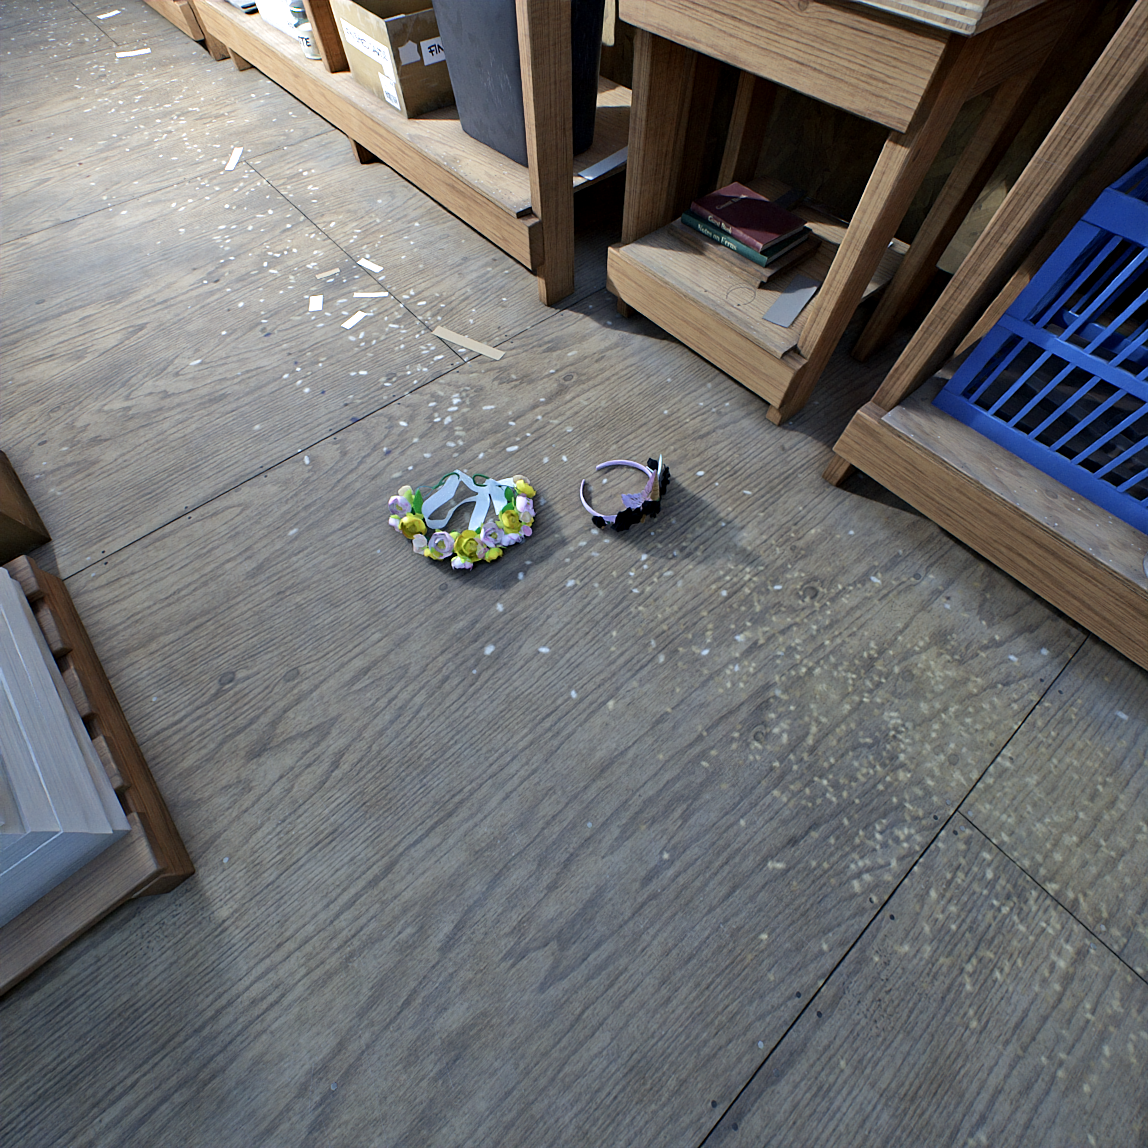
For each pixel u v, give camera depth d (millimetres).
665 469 886
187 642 798
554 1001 589
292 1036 576
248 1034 577
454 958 608
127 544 884
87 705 674
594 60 980
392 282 1228
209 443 991
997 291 985
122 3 2136
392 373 1080
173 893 641
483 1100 550
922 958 605
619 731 731
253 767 711
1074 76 763
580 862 654
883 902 632
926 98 538
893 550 869
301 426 1011
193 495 932
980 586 836
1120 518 654
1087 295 778
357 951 612
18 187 1445
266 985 597
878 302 1066
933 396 760
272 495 931
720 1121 542
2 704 569
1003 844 661
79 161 1512
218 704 752
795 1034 574
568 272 1146
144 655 789
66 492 937
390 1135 538
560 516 906
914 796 688
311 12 1216
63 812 535
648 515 906
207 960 609
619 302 1141
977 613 813
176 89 1741
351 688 762
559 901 635
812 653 784
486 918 627
